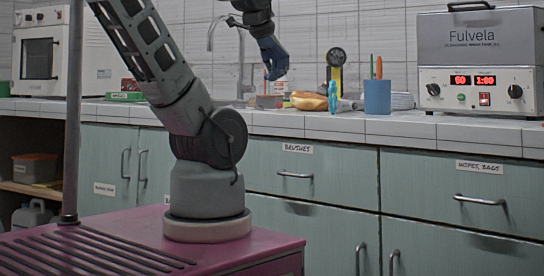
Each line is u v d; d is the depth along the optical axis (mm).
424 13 1814
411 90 2243
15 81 3101
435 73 1776
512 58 1644
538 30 1638
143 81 1271
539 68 1626
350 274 1656
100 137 2393
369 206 1632
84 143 2455
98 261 1140
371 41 2361
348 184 1676
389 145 1599
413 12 2257
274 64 1538
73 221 1423
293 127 1797
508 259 1403
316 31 2528
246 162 1913
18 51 3104
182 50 3036
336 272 1684
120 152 2309
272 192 1841
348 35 2429
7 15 3818
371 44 2360
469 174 1469
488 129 1439
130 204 2251
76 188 1437
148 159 2207
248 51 2759
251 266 1180
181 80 1258
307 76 2542
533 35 1615
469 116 1754
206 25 2940
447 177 1502
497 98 1661
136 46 1203
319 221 1728
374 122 1629
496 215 1425
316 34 2527
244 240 1274
